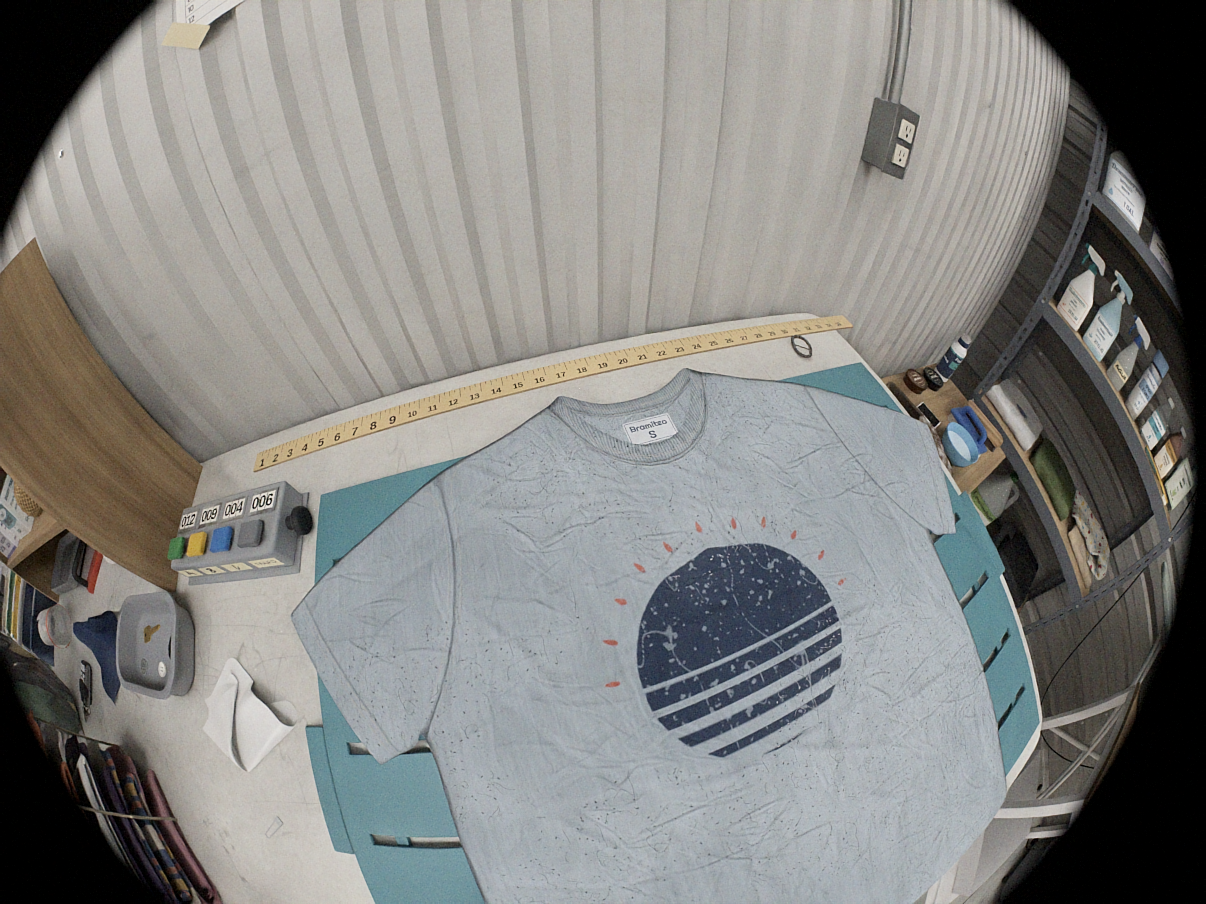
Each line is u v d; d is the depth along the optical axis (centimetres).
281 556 26.7
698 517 29.6
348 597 26.0
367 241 29.2
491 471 33.0
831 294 52.2
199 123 10.7
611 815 16.8
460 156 25.8
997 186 30.7
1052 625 46.9
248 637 24.0
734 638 23.7
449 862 14.1
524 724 20.9
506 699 22.0
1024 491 69.9
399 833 15.1
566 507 30.7
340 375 39.6
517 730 20.7
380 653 23.5
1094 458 35.3
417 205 28.5
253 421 40.1
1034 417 58.6
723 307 48.6
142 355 23.1
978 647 18.8
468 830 15.9
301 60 12.5
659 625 24.8
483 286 37.5
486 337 42.5
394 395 41.4
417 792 17.5
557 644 24.3
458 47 17.4
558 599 26.2
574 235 35.1
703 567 27.1
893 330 66.6
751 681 21.7
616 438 34.5
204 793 11.8
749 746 18.9
